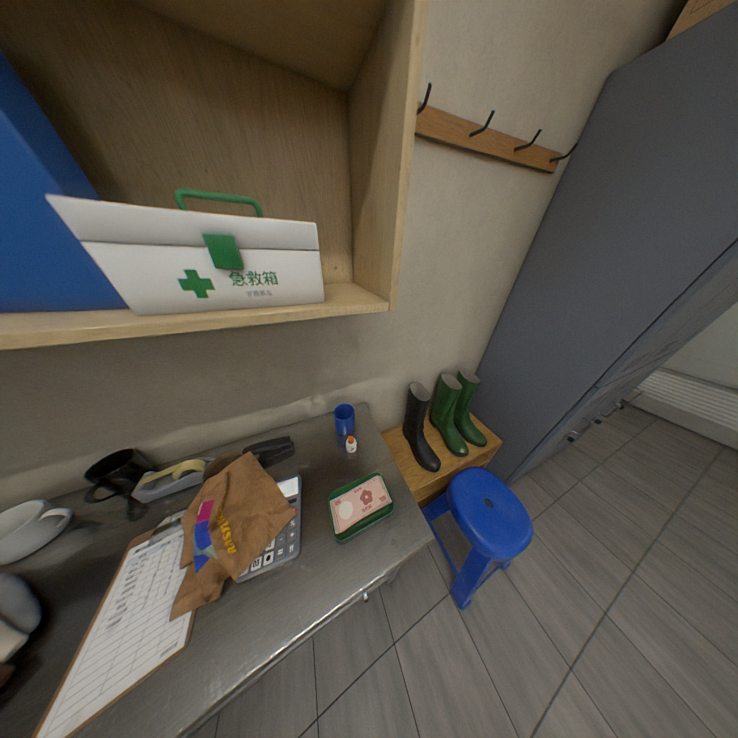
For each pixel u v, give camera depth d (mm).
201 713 289
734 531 1096
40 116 205
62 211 190
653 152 506
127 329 227
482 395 1108
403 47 217
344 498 490
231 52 289
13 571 404
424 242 572
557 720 648
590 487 1238
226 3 240
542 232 723
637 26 523
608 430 1637
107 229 205
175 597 362
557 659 731
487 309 868
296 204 400
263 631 341
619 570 932
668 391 1722
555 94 518
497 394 1018
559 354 744
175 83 283
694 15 476
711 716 683
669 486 1272
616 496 1202
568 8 441
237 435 648
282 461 595
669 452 1484
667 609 849
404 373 856
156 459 571
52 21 240
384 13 236
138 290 236
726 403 1520
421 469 859
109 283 251
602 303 620
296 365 604
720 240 453
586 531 1047
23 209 206
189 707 292
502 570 906
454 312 786
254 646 329
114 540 438
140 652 325
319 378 669
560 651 744
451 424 972
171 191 327
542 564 931
